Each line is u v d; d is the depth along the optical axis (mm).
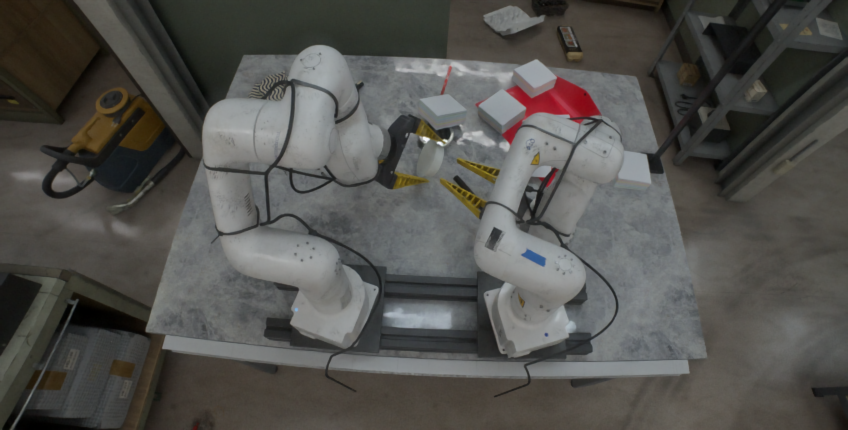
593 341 850
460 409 1495
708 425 1474
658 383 1553
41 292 892
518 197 621
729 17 1990
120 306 1134
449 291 852
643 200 1024
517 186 615
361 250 931
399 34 1498
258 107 471
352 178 683
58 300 916
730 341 1639
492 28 2528
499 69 1223
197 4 1390
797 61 1590
